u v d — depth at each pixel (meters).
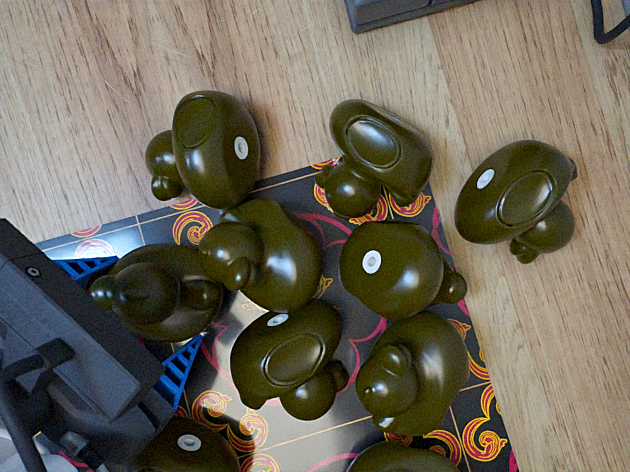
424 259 0.408
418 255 0.409
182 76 0.503
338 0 0.506
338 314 0.457
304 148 0.500
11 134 0.501
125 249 0.495
